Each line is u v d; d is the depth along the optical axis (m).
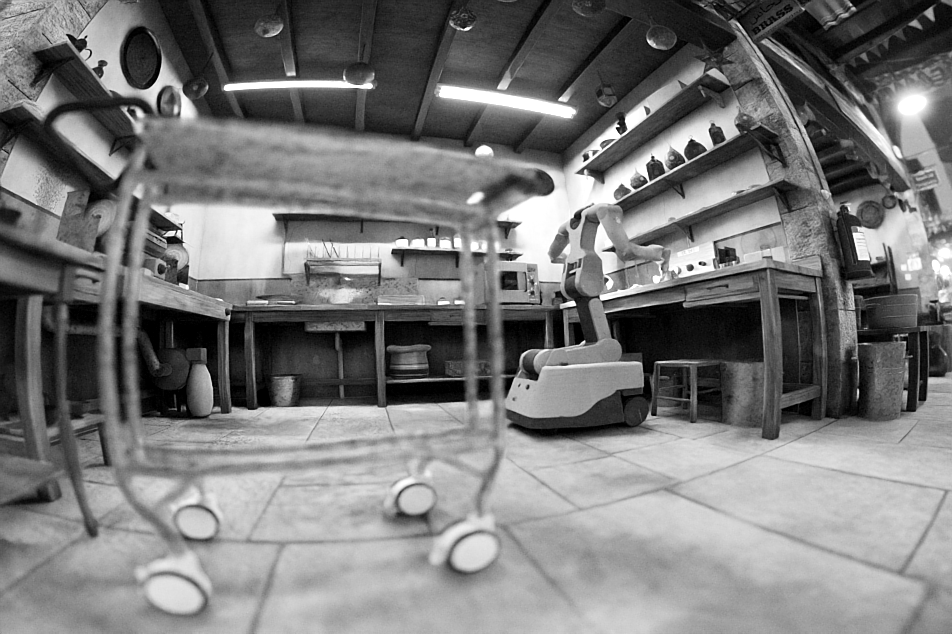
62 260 0.502
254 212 2.977
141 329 1.699
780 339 1.202
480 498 0.634
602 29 1.832
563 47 2.082
